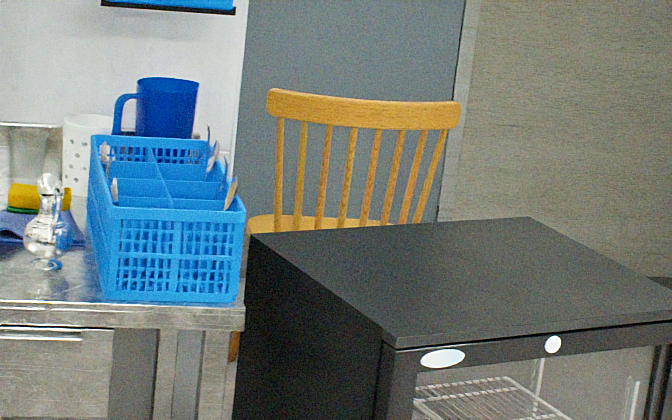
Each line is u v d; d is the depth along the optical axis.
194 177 2.784
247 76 5.034
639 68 5.284
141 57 3.073
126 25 3.049
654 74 5.300
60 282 2.534
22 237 2.697
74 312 2.461
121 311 2.476
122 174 2.755
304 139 3.986
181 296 2.508
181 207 2.578
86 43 3.045
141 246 2.470
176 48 3.081
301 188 4.050
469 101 5.203
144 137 2.855
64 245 2.569
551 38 5.193
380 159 5.203
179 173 2.776
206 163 2.869
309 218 4.474
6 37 3.012
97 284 2.544
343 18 5.038
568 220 5.399
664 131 5.369
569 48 5.215
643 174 5.402
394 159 4.029
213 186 2.687
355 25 5.052
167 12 3.057
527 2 5.140
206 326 2.510
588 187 5.377
